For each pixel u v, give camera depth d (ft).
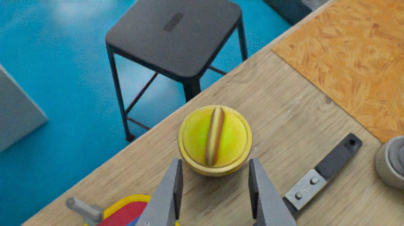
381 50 0.976
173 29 2.517
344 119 0.867
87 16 5.207
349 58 0.965
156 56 2.389
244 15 5.036
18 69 4.727
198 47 2.414
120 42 2.478
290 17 4.793
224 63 4.579
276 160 0.819
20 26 5.206
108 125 4.169
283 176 0.797
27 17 5.307
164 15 2.600
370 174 0.786
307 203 0.760
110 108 4.296
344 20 1.045
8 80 3.348
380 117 0.860
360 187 0.771
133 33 2.518
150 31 2.519
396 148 0.736
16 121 3.842
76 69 4.658
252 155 0.828
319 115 0.876
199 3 2.652
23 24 5.225
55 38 5.001
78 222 0.760
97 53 4.788
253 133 0.859
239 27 2.869
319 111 0.883
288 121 0.872
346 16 1.054
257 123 0.873
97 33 4.996
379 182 0.774
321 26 1.034
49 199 3.703
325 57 0.970
